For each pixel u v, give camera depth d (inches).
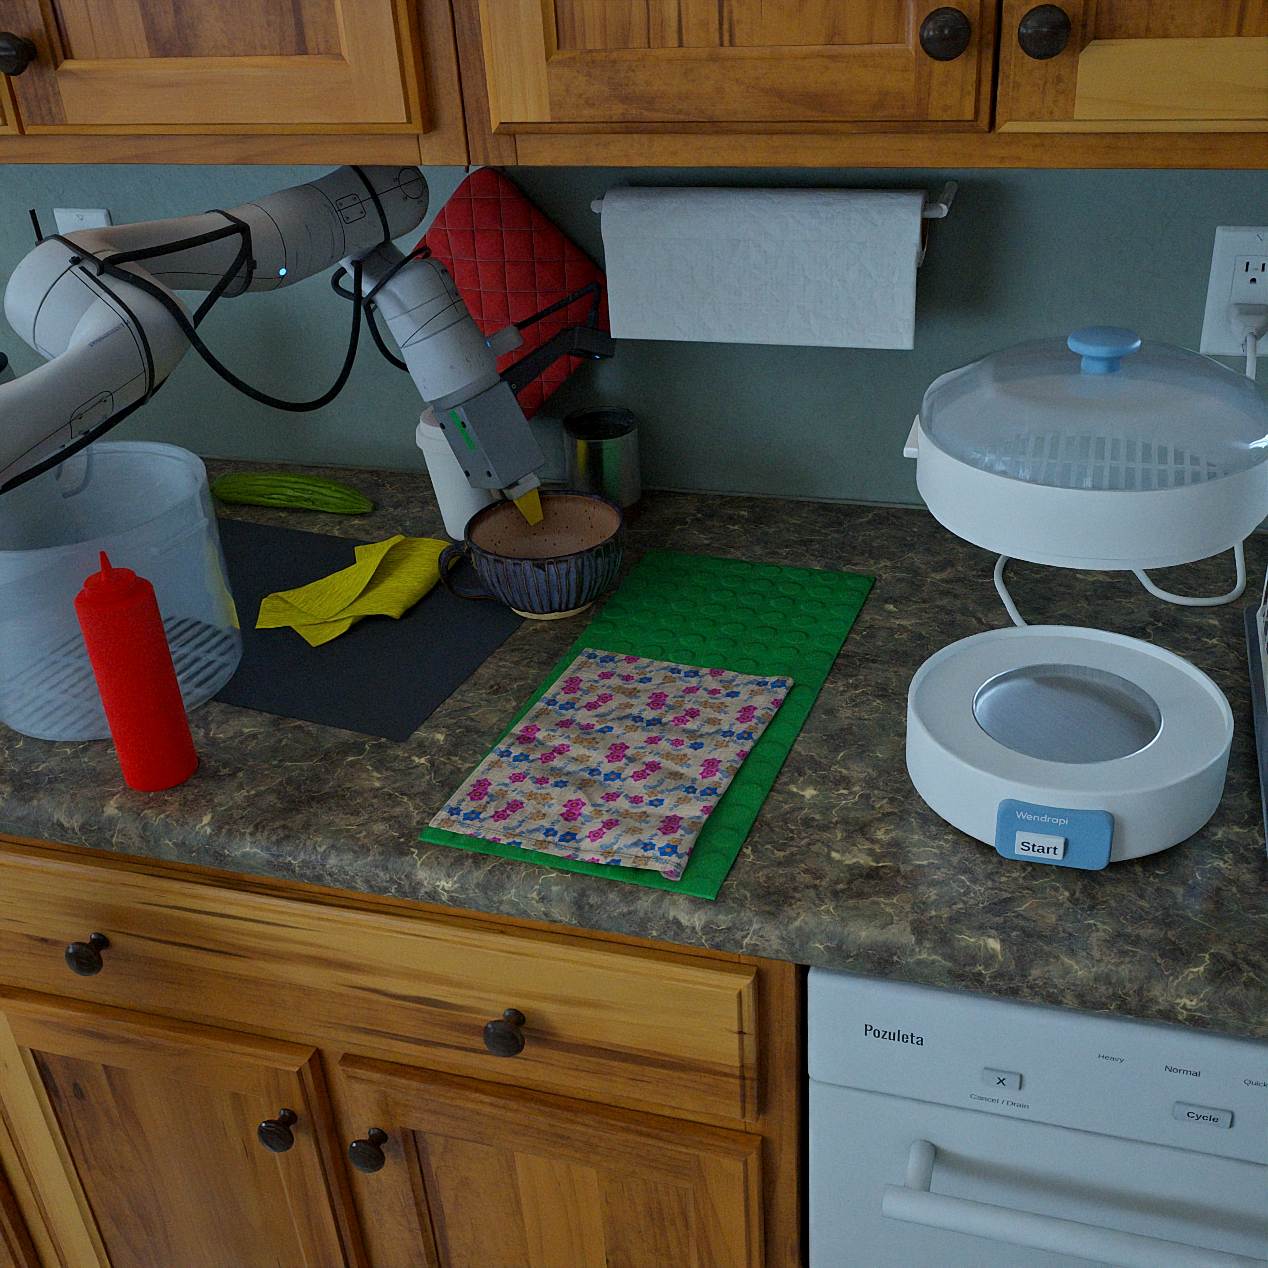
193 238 41.20
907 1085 39.23
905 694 45.54
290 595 52.44
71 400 38.10
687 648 48.62
